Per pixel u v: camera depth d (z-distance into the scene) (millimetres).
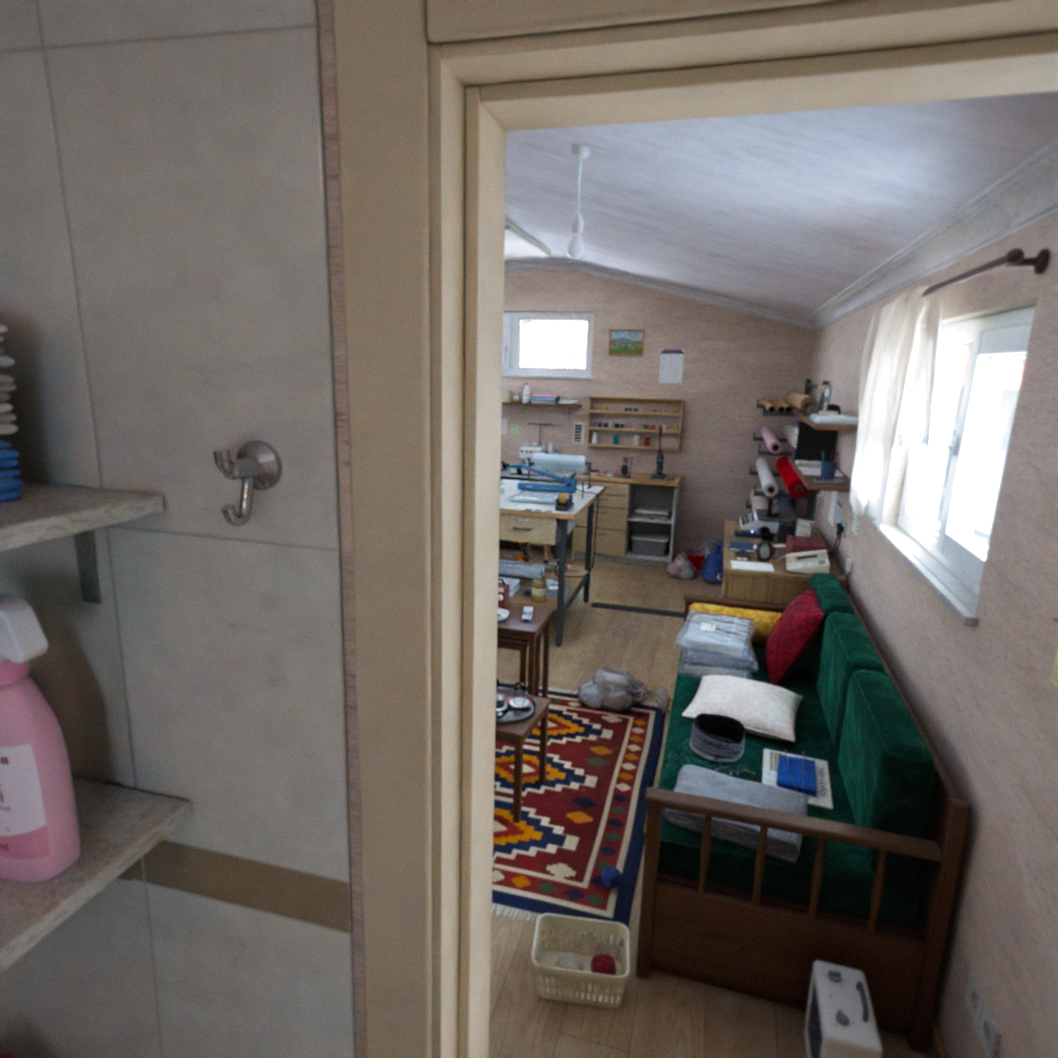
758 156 2020
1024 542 1624
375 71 506
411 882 661
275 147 551
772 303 5580
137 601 692
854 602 3396
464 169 563
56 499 610
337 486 605
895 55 472
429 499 574
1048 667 1461
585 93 528
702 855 1966
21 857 599
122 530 677
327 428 593
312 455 603
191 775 723
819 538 4023
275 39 533
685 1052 1884
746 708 2634
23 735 580
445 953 698
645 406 6624
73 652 729
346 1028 742
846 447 4014
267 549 637
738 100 565
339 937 717
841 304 4415
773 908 1955
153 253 601
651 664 4309
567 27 471
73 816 623
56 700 751
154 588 682
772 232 2972
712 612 3516
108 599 701
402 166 516
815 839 2060
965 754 1856
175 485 649
